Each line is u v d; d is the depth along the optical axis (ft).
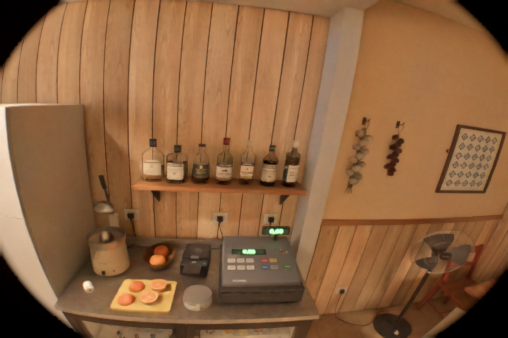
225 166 3.875
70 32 3.303
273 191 3.923
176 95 3.849
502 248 5.451
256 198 4.619
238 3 3.454
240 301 3.262
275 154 4.376
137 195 4.319
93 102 3.715
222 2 3.443
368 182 4.798
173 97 3.853
